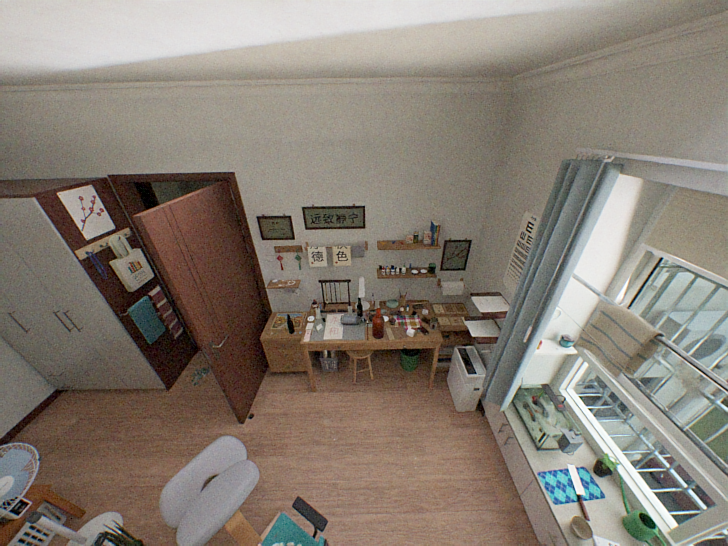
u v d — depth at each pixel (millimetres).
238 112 1836
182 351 2849
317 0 616
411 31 837
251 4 629
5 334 2165
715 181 767
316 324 2425
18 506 1284
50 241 1719
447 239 2395
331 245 2408
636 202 1318
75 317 2076
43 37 810
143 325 2270
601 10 684
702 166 729
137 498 1871
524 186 1705
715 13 697
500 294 2016
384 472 2003
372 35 871
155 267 2481
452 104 1832
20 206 1590
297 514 1790
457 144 1971
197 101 1796
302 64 1279
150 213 1352
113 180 2048
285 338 2460
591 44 990
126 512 1802
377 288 2678
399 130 1914
